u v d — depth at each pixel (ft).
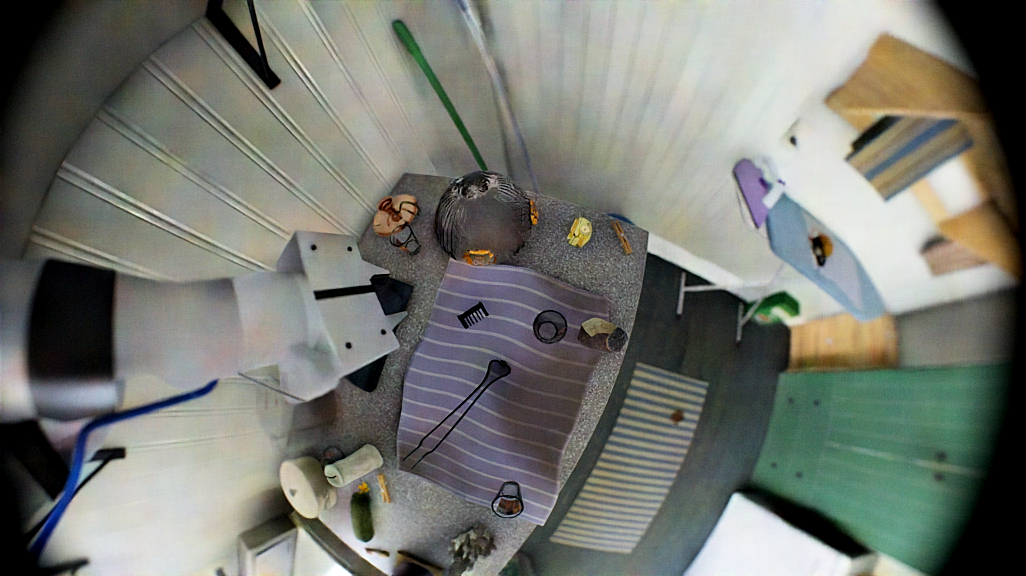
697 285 3.693
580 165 3.117
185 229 0.403
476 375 1.158
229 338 0.237
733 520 1.468
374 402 1.196
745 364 2.890
